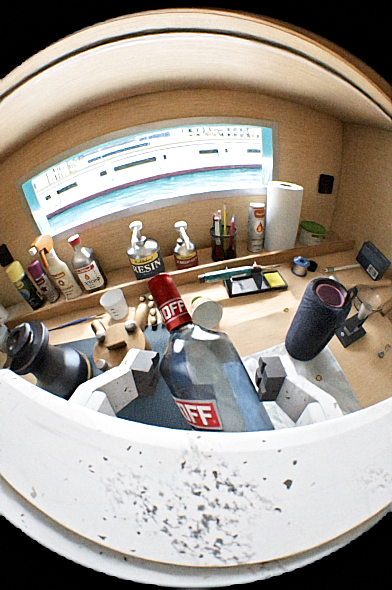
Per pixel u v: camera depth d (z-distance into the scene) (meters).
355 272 0.469
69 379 0.277
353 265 0.479
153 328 0.414
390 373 0.225
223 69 0.157
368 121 0.182
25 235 0.425
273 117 0.342
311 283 0.243
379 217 0.389
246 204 0.556
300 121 0.344
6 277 0.488
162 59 0.109
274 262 0.525
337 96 0.141
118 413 0.278
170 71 0.159
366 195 0.410
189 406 0.070
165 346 0.377
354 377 0.255
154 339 0.392
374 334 0.305
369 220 0.443
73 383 0.278
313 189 0.538
